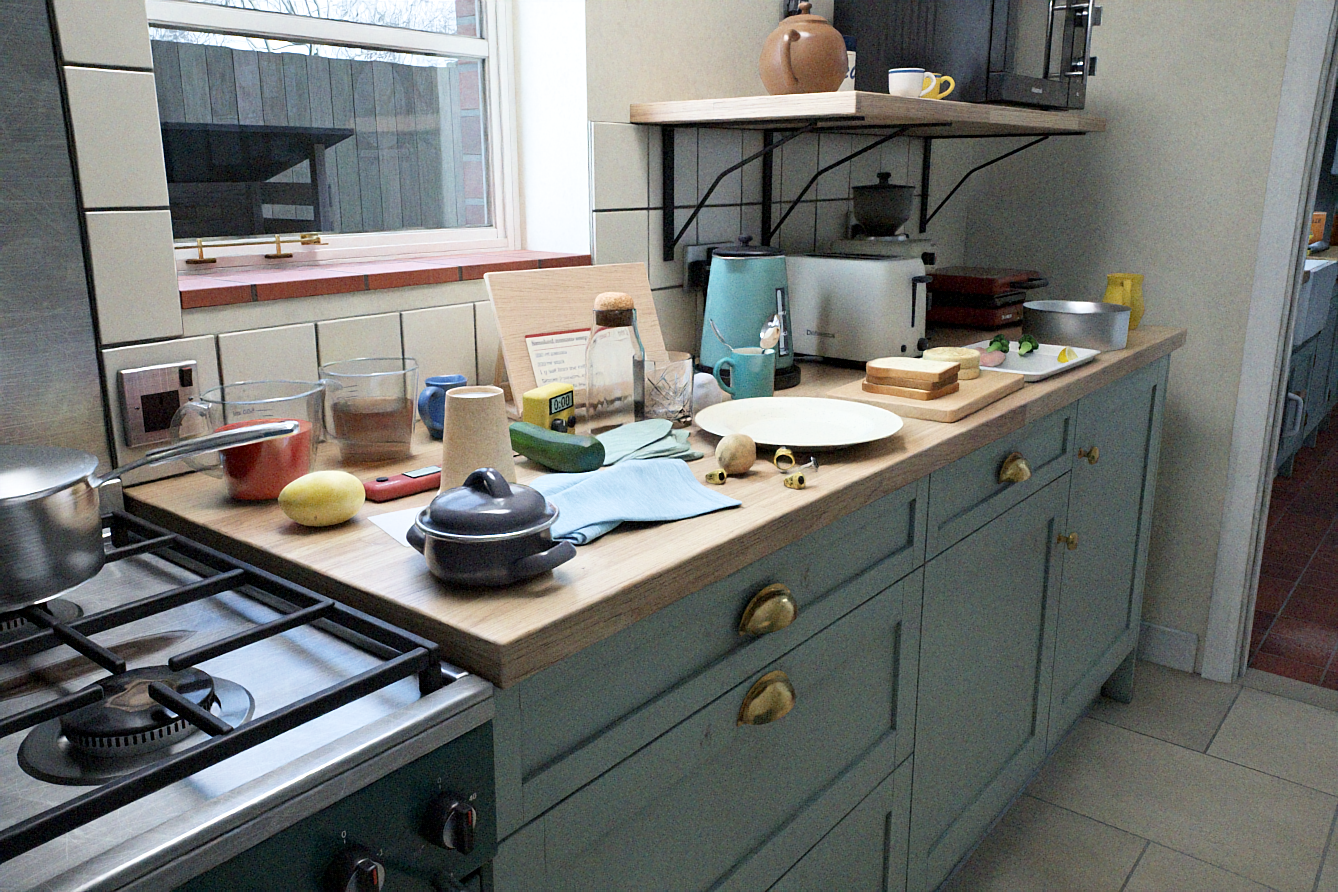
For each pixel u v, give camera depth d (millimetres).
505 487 888
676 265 1858
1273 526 3754
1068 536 1863
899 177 2463
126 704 726
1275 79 2325
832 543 1232
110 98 1087
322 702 707
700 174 1873
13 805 658
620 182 1710
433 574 892
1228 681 2612
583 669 894
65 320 1091
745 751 1144
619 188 1711
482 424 1083
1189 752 2305
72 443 1115
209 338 1208
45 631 810
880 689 1399
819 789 1300
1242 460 2490
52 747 714
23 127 1036
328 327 1326
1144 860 1948
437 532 860
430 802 752
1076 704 2143
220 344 1219
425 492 1140
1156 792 2158
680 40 1790
